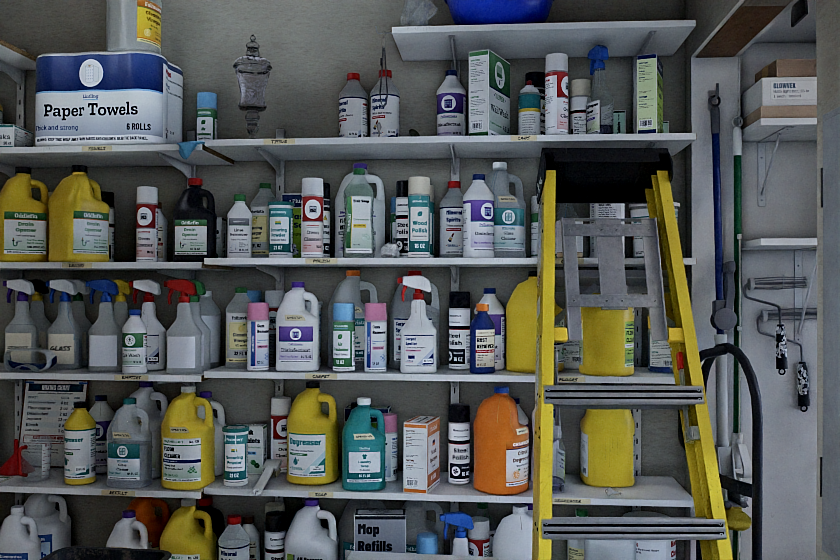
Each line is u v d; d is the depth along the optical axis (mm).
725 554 1871
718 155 2403
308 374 2343
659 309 2092
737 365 2410
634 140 2268
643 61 2277
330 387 2646
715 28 2198
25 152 2421
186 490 2389
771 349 2514
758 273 2519
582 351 2313
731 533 2450
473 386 2603
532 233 2523
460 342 2432
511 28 2294
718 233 2382
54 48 2739
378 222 2477
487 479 2314
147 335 2501
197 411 2493
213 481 2451
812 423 2501
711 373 2458
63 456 2672
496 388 2362
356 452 2341
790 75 2271
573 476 2531
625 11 2565
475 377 2299
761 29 2190
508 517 2340
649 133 2270
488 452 2312
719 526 1890
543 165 2184
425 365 2340
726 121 2458
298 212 2554
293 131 2662
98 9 2726
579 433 2572
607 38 2366
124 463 2408
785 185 2512
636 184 2304
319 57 2655
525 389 2588
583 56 2553
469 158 2608
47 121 2423
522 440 2323
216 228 2532
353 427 2347
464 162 2610
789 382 2508
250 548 2558
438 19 2620
